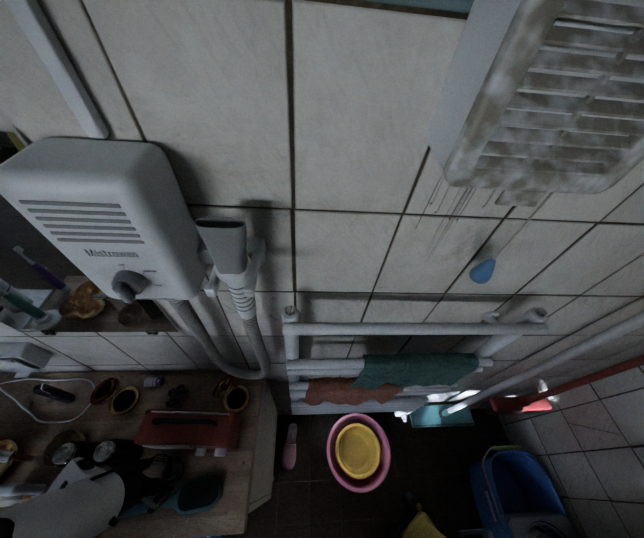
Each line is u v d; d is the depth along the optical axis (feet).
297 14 0.677
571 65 0.569
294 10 0.671
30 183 0.722
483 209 1.212
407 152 0.982
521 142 0.694
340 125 0.895
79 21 0.671
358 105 0.850
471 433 4.932
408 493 4.158
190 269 1.120
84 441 2.035
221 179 1.037
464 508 4.230
